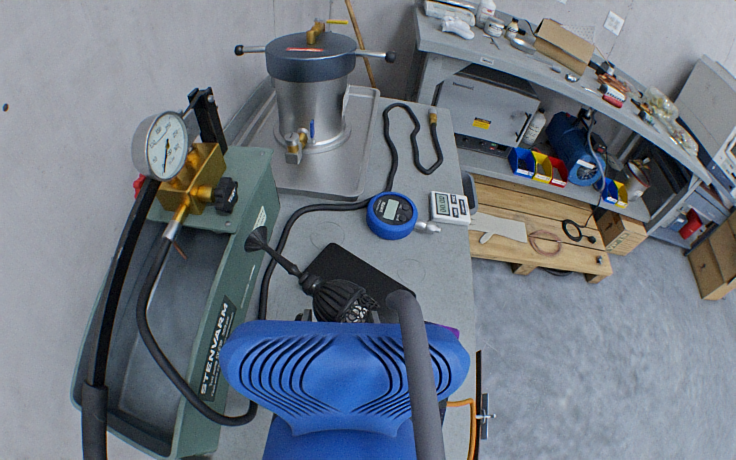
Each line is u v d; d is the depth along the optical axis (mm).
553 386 984
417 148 646
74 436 183
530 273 1290
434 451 56
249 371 85
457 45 725
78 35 147
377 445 88
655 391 929
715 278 1177
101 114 246
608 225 1379
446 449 329
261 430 321
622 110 764
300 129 573
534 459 807
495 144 1226
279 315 418
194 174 301
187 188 289
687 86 882
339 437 89
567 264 1172
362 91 762
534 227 1271
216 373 295
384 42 1438
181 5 311
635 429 823
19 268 144
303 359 86
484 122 1098
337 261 454
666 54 890
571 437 848
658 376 979
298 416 90
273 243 485
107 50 209
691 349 1063
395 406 93
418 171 619
